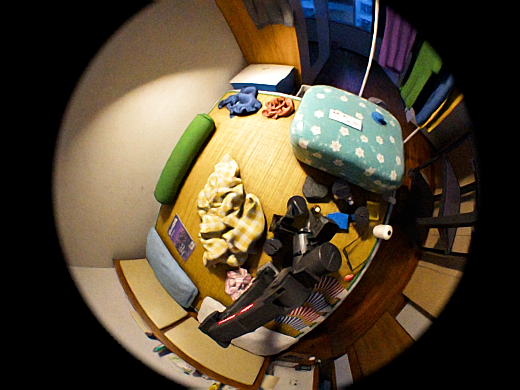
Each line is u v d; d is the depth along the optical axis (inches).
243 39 23.37
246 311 6.18
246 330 5.04
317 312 15.63
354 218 16.51
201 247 24.94
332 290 16.32
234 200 21.18
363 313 21.63
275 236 20.63
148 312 8.53
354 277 16.04
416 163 29.22
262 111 27.76
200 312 17.75
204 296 21.85
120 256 16.82
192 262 24.69
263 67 33.26
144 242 29.42
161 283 21.02
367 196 19.16
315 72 45.50
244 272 20.24
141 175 24.66
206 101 34.58
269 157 25.55
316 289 17.52
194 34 12.03
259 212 21.50
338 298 15.34
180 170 26.92
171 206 29.95
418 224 14.42
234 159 27.46
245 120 29.43
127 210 21.50
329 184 21.63
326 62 55.06
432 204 17.32
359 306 24.19
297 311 16.57
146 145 23.07
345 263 17.50
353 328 19.28
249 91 30.00
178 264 25.60
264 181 24.70
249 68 35.12
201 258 24.36
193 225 26.64
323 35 29.91
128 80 7.42
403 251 24.57
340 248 18.55
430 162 14.44
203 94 31.79
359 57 51.22
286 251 20.88
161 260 22.31
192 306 21.85
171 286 20.08
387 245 28.72
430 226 9.30
